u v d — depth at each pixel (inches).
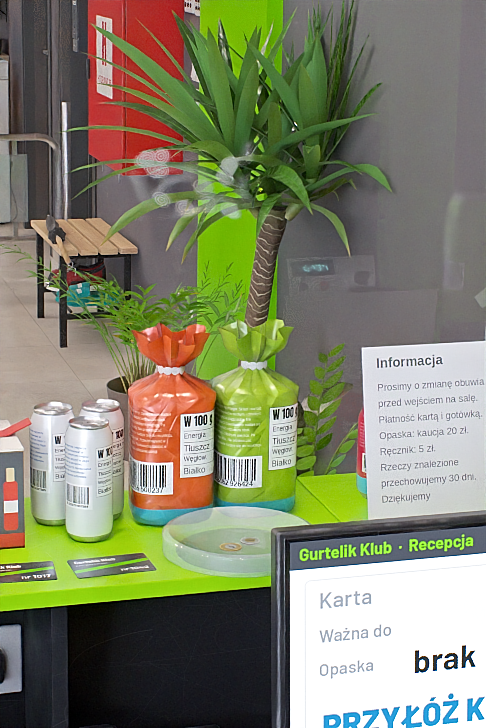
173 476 75.71
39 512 75.96
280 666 67.80
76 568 71.15
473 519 69.19
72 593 69.10
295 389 77.00
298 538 67.13
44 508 75.80
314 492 81.43
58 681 72.44
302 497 80.68
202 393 75.48
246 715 83.86
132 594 69.85
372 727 69.31
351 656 68.55
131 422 75.93
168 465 75.54
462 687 70.18
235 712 83.64
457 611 69.58
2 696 79.99
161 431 75.11
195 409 75.16
